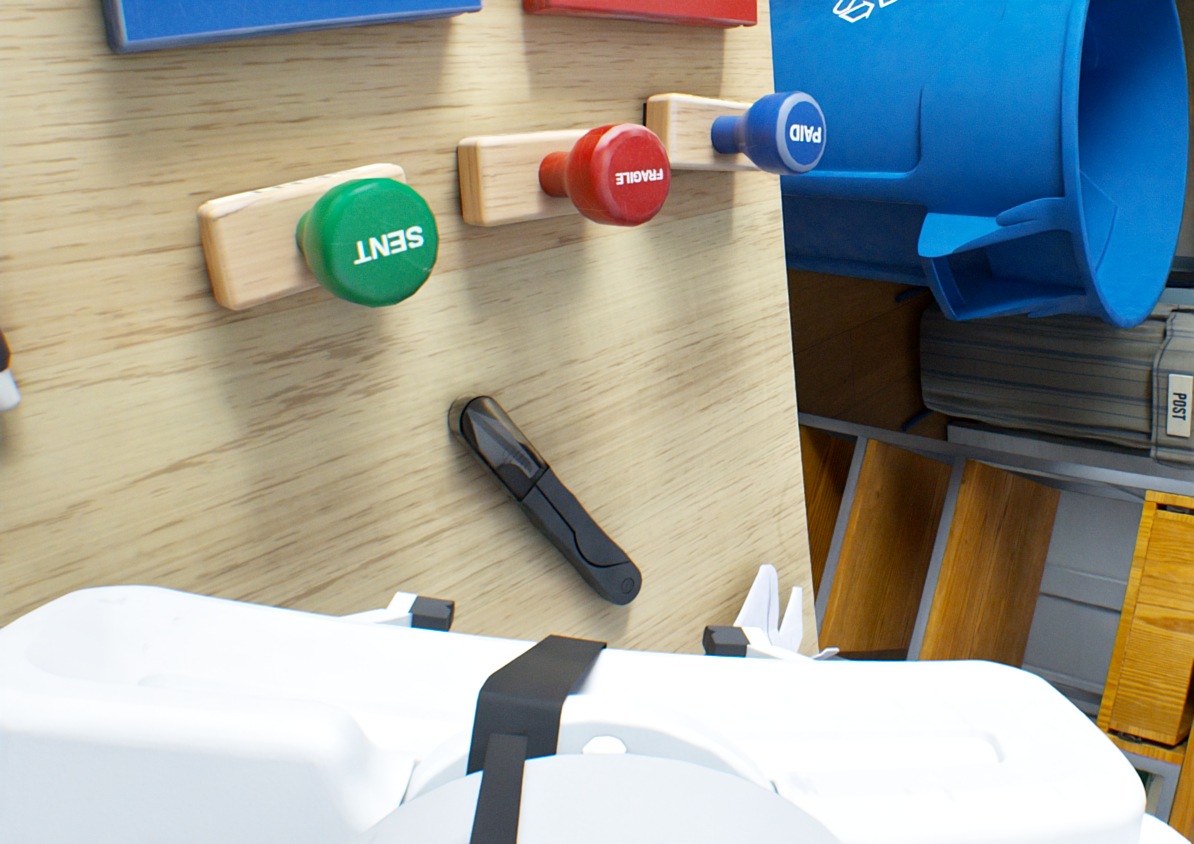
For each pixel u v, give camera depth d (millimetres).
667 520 366
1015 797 124
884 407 2213
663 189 276
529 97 301
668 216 362
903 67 1261
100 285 186
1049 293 1226
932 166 1220
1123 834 123
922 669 180
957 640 1571
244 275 203
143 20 178
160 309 199
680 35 362
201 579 206
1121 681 1304
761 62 407
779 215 423
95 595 121
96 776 79
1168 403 1856
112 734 80
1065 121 1084
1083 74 1660
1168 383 1859
